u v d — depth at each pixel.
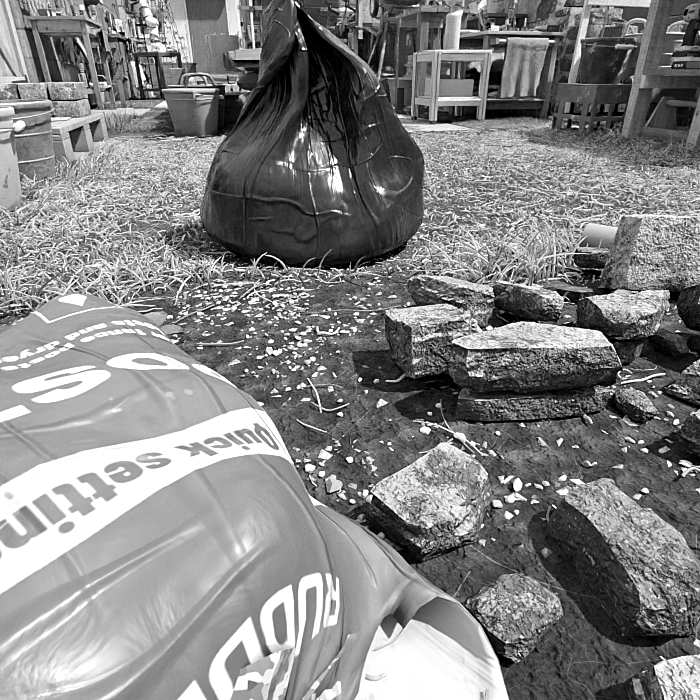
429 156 1.958
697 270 0.677
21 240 0.931
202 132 2.563
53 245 0.934
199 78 3.392
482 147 2.149
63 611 0.157
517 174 1.528
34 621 0.152
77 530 0.175
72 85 1.999
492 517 0.364
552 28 3.204
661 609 0.272
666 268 0.680
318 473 0.402
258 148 0.782
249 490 0.203
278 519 0.197
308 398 0.497
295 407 0.482
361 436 0.443
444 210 1.181
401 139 0.825
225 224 0.818
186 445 0.227
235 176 0.780
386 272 0.815
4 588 0.156
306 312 0.671
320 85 0.823
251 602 0.176
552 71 3.326
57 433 0.212
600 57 2.285
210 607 0.170
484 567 0.328
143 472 0.200
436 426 0.460
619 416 0.470
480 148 2.108
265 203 0.782
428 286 0.620
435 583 0.318
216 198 0.807
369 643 0.267
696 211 1.140
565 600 0.304
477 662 0.266
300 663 0.201
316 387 0.515
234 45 7.750
